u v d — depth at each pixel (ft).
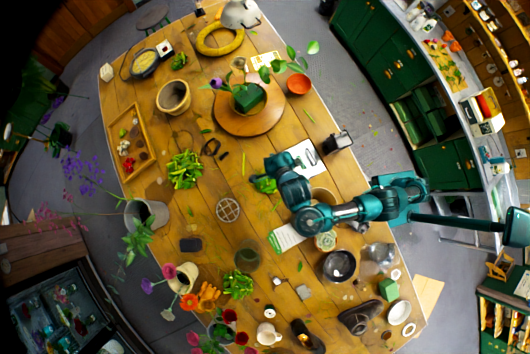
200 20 2.485
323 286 3.286
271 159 2.052
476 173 4.557
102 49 3.661
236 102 2.524
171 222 2.612
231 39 2.693
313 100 3.093
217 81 1.624
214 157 2.760
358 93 6.463
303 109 3.059
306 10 5.891
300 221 1.732
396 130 6.855
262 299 2.978
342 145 2.716
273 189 2.925
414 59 4.280
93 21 2.458
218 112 2.633
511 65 2.661
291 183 1.774
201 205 2.731
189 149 2.654
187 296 1.862
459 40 3.892
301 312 3.137
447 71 3.996
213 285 2.787
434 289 7.574
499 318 7.361
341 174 3.235
